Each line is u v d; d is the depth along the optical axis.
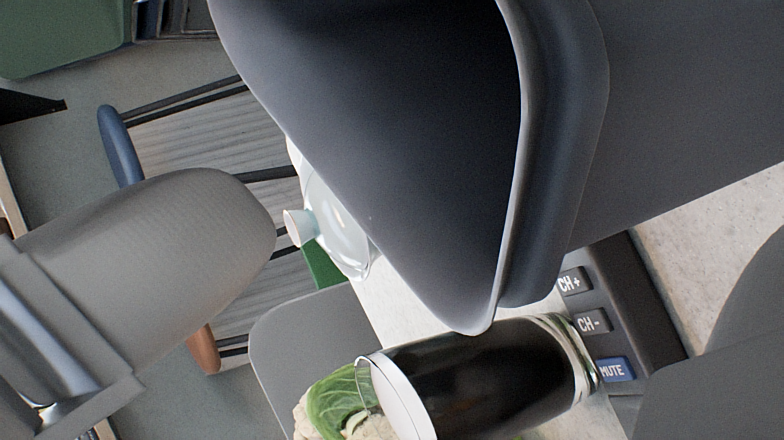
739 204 0.349
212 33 2.755
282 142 2.738
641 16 0.202
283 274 2.615
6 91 2.445
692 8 0.209
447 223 0.283
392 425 0.516
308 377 1.070
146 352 0.106
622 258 0.418
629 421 0.438
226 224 0.116
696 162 0.259
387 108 0.323
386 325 0.814
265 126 2.741
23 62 2.650
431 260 0.277
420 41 0.350
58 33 2.681
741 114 0.255
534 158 0.203
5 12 2.685
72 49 2.670
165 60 2.829
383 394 0.509
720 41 0.217
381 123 0.318
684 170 0.258
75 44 2.675
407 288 0.728
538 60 0.183
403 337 0.784
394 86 0.332
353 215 0.302
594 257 0.416
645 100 0.219
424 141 0.309
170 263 0.109
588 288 0.423
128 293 0.105
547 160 0.204
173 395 2.524
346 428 0.611
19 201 2.270
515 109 0.317
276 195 2.678
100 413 0.101
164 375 2.536
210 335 2.117
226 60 2.879
